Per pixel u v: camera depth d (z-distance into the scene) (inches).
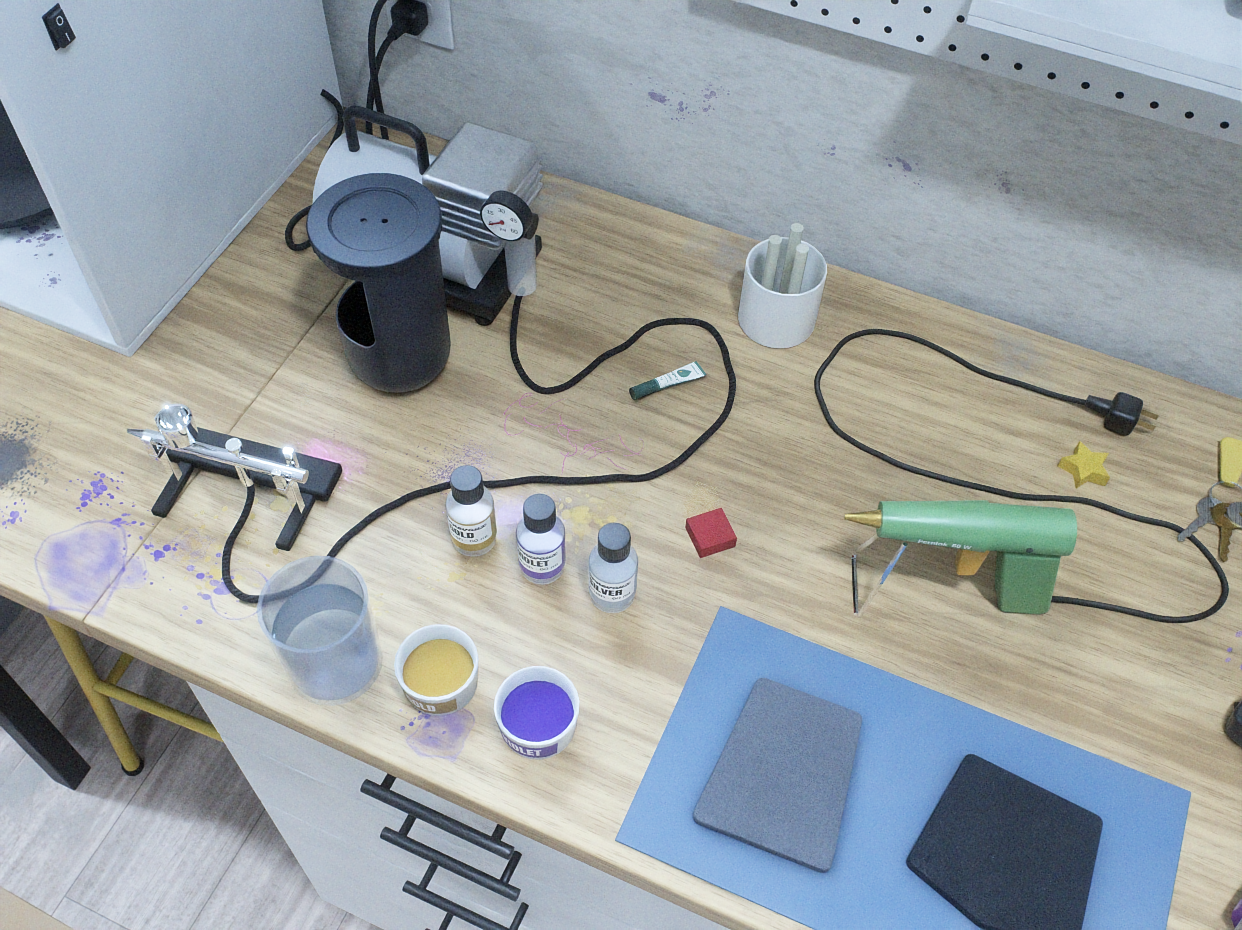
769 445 41.10
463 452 40.70
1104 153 38.36
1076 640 37.18
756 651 36.69
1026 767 34.78
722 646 36.76
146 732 72.20
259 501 39.46
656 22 41.65
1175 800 34.30
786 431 41.45
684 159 45.82
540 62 45.13
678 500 39.79
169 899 66.79
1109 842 33.60
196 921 66.16
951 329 44.18
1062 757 34.97
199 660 36.26
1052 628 37.40
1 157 46.54
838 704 35.77
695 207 47.45
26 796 69.86
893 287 45.29
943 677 36.41
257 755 45.74
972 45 36.48
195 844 68.52
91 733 72.09
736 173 45.28
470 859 44.30
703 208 47.32
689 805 33.98
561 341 43.50
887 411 42.01
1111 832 33.76
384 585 37.81
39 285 43.88
